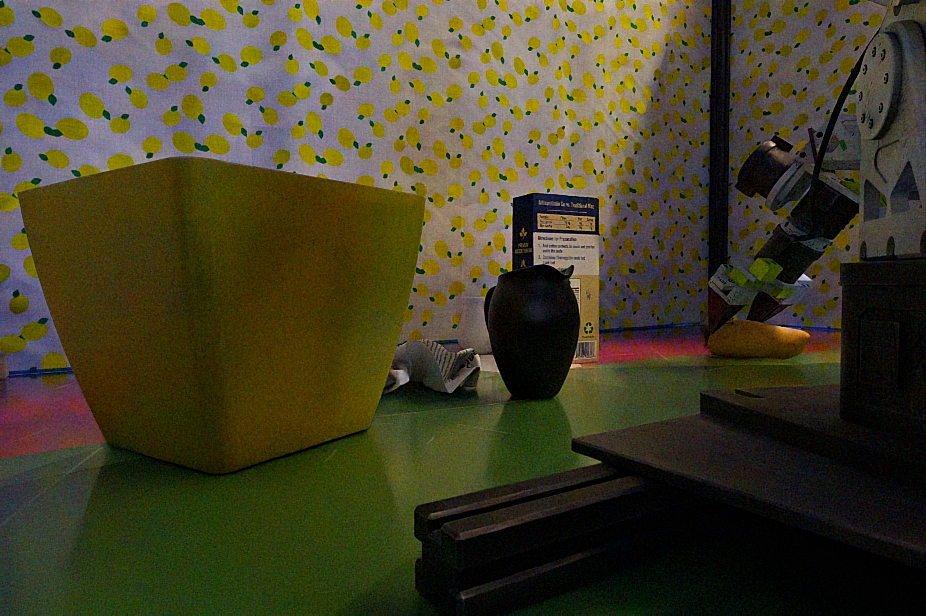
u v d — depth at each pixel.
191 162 0.278
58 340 0.740
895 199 0.234
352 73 0.931
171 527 0.262
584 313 0.756
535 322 0.509
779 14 1.265
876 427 0.232
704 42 1.365
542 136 1.127
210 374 0.306
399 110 0.975
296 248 0.333
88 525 0.265
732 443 0.252
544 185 1.133
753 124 1.326
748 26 1.330
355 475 0.329
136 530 0.259
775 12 1.271
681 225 1.359
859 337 0.240
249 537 0.250
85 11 0.741
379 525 0.261
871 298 0.233
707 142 1.383
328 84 0.914
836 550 0.233
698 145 1.372
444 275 1.035
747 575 0.214
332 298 0.364
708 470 0.217
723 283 0.714
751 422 0.273
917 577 0.211
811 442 0.237
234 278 0.303
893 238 0.232
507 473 0.330
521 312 0.512
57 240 0.353
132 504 0.290
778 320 1.295
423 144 1.004
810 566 0.220
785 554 0.230
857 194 0.672
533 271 0.514
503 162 1.082
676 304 1.364
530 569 0.195
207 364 0.304
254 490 0.307
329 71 0.914
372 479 0.322
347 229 0.363
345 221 0.361
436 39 1.008
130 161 0.778
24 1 0.709
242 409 0.326
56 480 0.326
